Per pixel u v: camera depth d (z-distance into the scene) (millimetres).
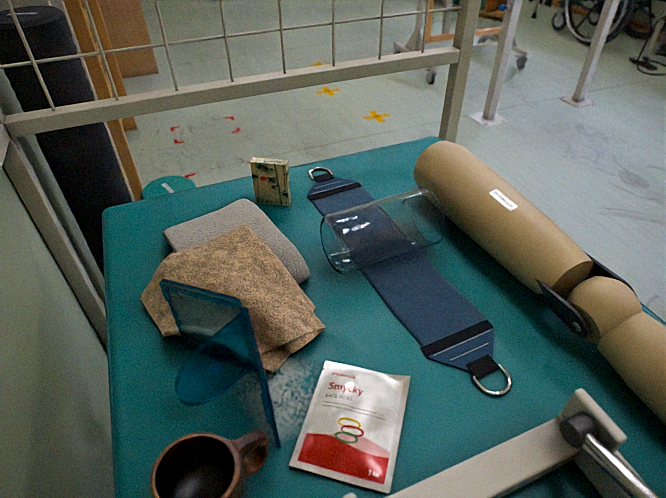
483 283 694
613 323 541
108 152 1035
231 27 3838
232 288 589
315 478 479
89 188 1032
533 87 2839
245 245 645
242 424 525
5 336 654
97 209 1071
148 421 527
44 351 781
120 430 520
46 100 888
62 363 851
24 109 911
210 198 866
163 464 432
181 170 2110
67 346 904
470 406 540
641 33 3566
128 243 768
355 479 473
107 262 736
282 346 602
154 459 494
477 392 554
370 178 916
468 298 671
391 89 2814
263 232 704
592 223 1800
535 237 629
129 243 768
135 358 593
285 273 626
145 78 2979
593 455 416
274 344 581
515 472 443
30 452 629
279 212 832
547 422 483
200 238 700
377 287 686
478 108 2605
